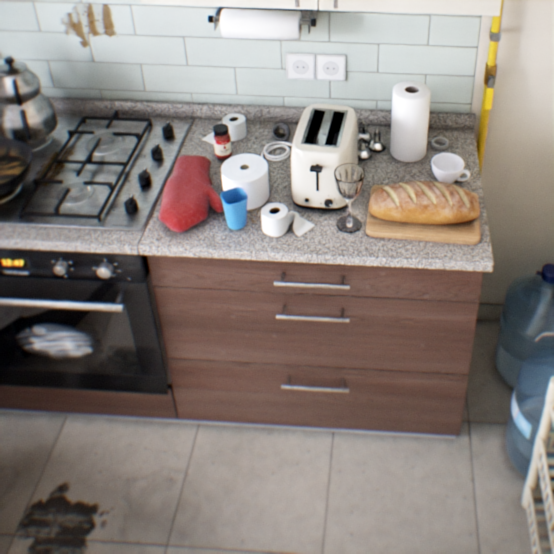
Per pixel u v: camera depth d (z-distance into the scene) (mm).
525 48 2179
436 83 2262
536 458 2050
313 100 2323
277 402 2227
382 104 2316
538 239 2581
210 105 2334
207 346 2105
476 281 1902
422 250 1851
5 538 2098
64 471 2270
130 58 2279
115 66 2298
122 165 2108
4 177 2000
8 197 1999
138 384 2174
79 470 2273
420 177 2106
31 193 1985
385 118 2317
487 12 1763
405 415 2224
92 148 2128
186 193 1954
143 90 2340
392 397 2181
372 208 1922
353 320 2010
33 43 2270
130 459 2306
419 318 1990
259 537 2107
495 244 2605
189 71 2292
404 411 2214
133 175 2092
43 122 2145
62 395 2272
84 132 2202
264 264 1914
